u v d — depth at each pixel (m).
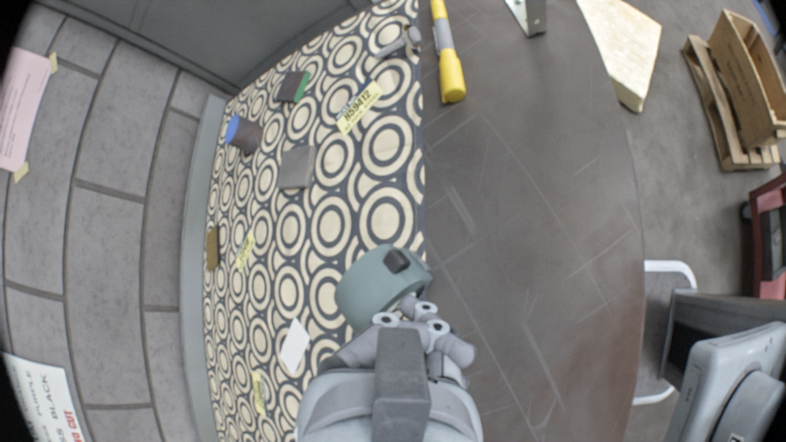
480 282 0.221
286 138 0.379
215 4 0.307
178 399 0.365
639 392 0.474
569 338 0.176
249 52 0.450
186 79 0.449
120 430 0.195
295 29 0.416
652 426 0.522
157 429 0.286
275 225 0.360
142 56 0.323
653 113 0.728
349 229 0.294
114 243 0.296
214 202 0.487
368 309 0.185
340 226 0.300
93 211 0.250
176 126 0.438
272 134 0.402
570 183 0.195
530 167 0.214
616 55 0.736
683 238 0.618
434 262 0.243
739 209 0.416
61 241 0.169
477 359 0.210
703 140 0.568
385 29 0.319
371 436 0.057
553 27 0.213
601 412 0.146
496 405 0.194
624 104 0.805
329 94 0.347
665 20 0.648
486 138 0.236
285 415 0.307
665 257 0.660
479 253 0.225
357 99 0.318
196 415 0.380
